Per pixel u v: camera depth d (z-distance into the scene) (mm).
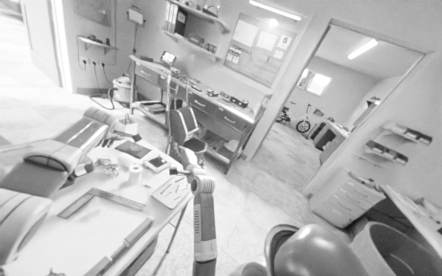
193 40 2122
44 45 2267
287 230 245
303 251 169
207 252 409
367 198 1775
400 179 1886
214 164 2212
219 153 2115
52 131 1639
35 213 220
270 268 188
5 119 1546
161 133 2371
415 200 1894
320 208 2030
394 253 1059
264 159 2975
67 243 427
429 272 949
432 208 1632
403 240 1021
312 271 156
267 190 2172
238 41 2097
